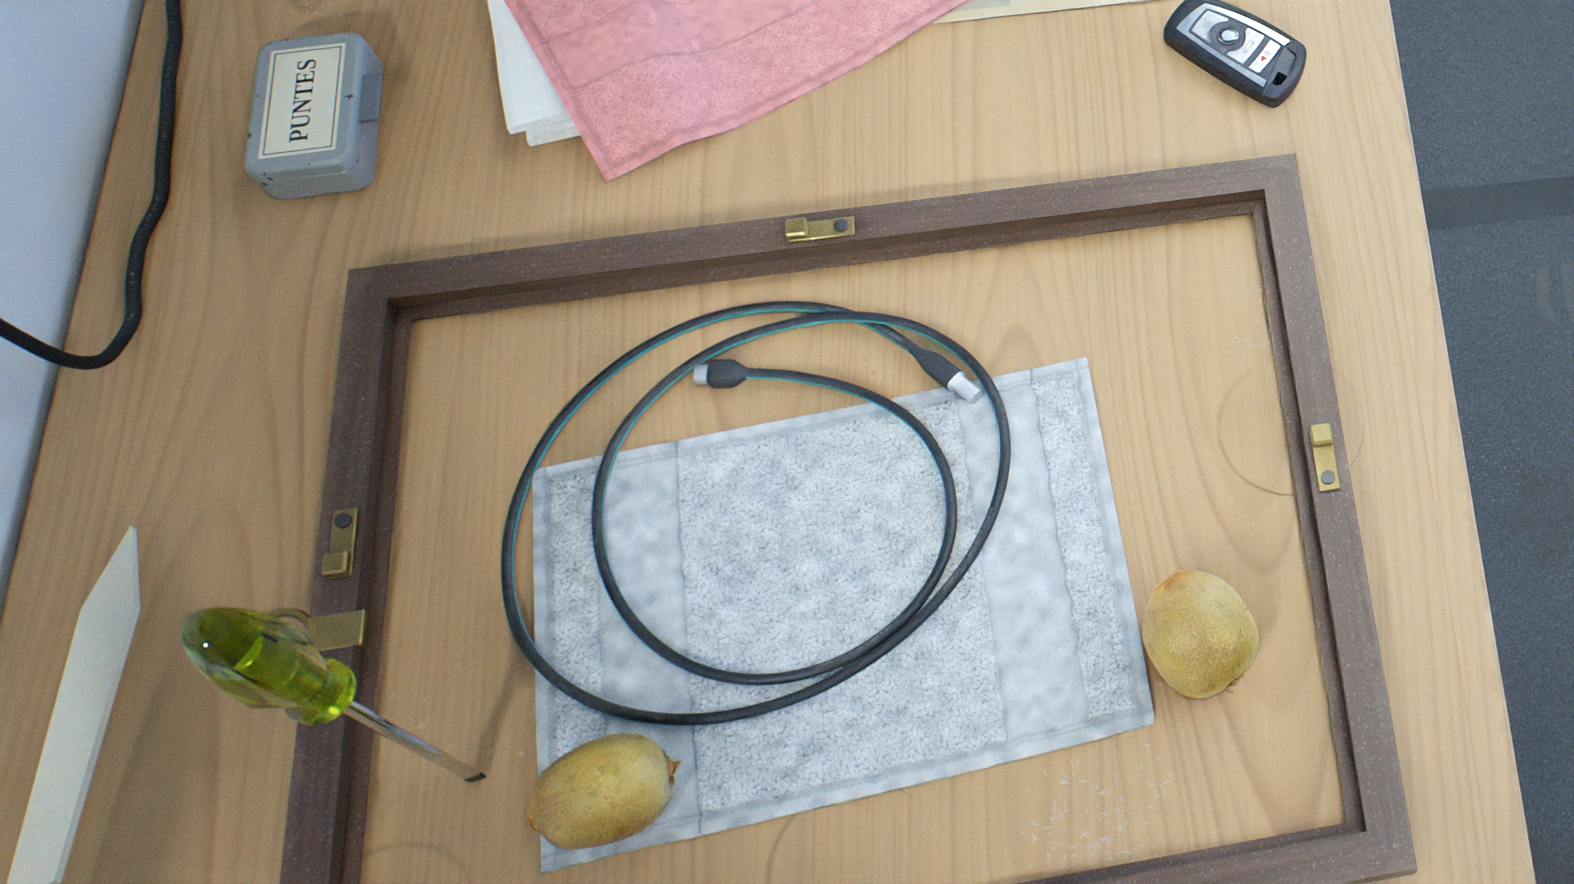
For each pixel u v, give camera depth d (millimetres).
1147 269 953
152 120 947
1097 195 952
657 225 942
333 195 935
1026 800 818
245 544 844
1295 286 936
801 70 991
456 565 848
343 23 985
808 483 877
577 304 916
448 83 972
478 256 906
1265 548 884
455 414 883
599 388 896
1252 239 966
